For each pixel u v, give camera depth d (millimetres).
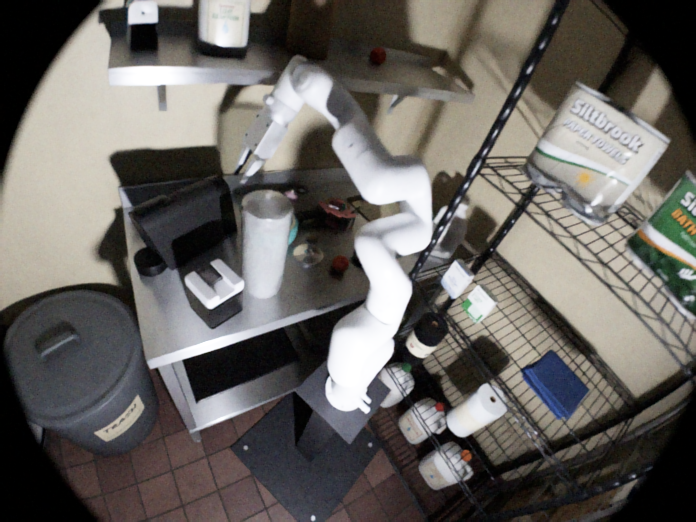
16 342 856
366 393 968
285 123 715
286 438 1450
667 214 514
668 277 523
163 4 676
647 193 773
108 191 941
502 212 1178
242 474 1304
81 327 975
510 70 1018
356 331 614
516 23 952
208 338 776
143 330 741
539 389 801
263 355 1512
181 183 1046
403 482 1325
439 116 1320
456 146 1285
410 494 1416
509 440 1354
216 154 1058
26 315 933
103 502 1052
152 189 1004
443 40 1170
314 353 1590
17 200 779
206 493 1214
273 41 883
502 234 1155
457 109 1238
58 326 949
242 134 1056
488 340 1357
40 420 743
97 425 913
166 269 880
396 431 1618
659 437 812
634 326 864
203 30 645
